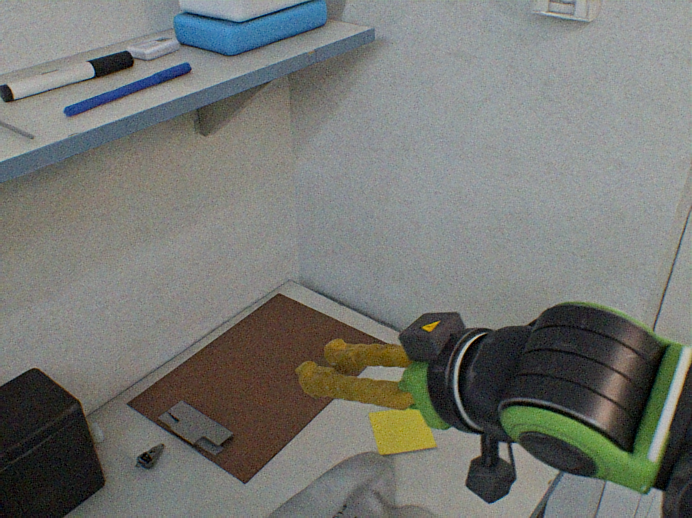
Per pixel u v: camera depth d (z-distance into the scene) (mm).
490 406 397
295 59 726
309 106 1017
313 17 796
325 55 762
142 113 595
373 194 1013
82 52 743
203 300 1039
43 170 756
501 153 842
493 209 887
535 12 706
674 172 718
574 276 854
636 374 352
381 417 916
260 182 1050
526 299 918
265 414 920
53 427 727
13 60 689
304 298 1144
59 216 792
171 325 1002
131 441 887
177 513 795
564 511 1055
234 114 866
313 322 1085
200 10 730
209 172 958
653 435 333
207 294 1042
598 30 703
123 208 861
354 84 943
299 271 1215
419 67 863
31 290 796
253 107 983
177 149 898
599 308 369
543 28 739
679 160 710
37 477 733
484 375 409
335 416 920
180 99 622
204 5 722
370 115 949
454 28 807
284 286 1173
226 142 964
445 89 853
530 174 829
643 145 727
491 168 861
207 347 1037
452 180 909
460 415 426
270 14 748
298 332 1065
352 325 1083
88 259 845
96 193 821
